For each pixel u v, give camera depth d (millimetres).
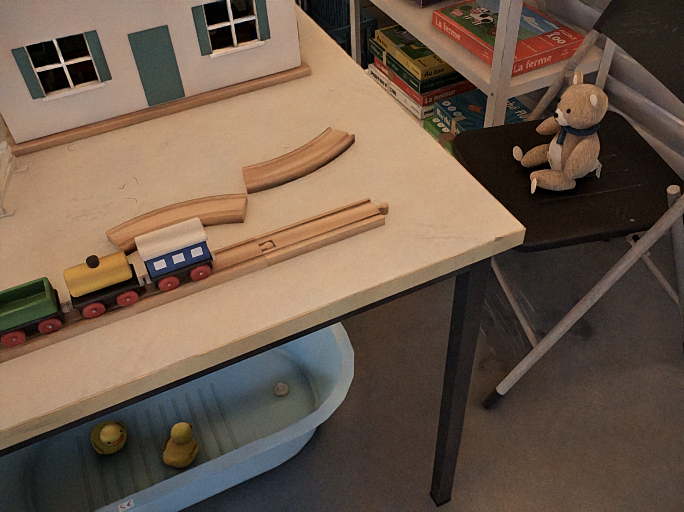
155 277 645
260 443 1127
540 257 1710
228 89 944
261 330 638
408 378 1461
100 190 808
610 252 1711
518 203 1203
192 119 914
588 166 1187
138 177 824
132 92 890
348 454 1336
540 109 1415
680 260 1199
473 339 881
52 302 609
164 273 647
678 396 1396
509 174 1267
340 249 713
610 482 1267
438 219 740
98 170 838
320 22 2738
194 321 649
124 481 1300
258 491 1288
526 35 1577
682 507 1226
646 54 1215
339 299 662
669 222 1074
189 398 1432
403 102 2066
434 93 1967
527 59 1505
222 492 1291
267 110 921
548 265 1688
